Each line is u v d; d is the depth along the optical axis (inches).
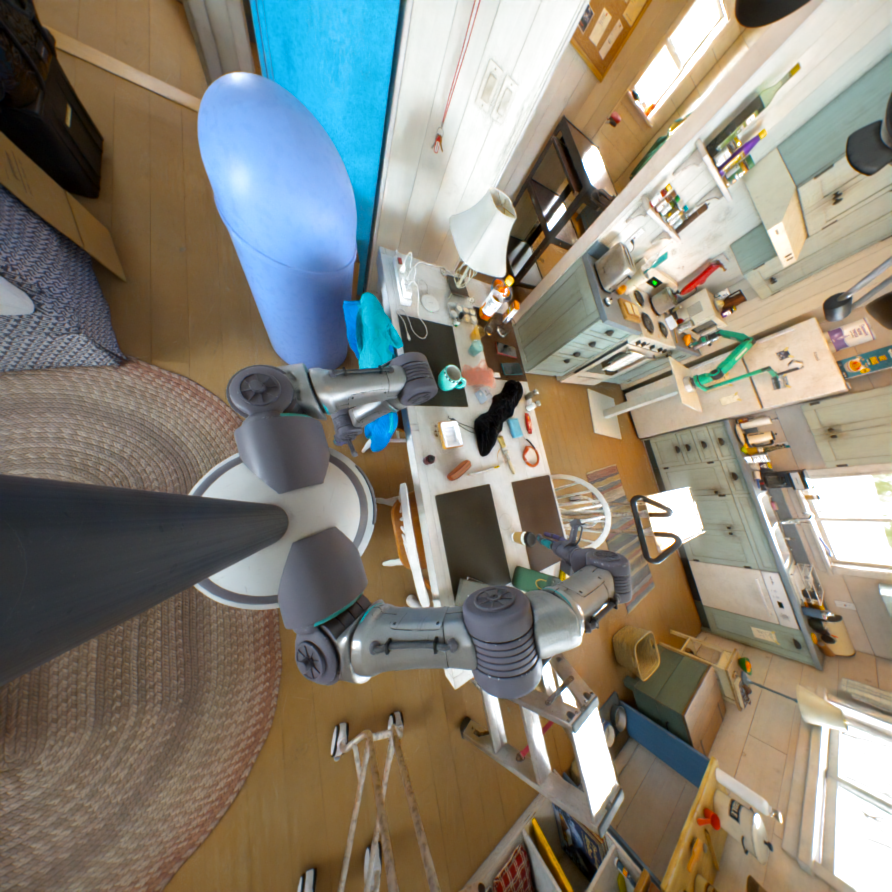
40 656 2.02
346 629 11.45
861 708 78.74
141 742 35.77
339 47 32.26
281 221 28.67
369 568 56.03
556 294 80.56
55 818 31.38
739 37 108.16
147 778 35.35
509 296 54.25
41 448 37.28
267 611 45.75
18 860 29.70
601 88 69.39
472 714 59.95
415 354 16.79
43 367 38.92
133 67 55.39
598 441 116.73
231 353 52.29
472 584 33.55
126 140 51.64
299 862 40.88
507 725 63.64
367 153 42.50
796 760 69.66
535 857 53.25
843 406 89.47
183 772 37.01
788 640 99.88
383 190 47.77
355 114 38.02
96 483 39.14
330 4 29.42
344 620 12.13
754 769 70.01
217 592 10.64
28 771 31.21
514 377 51.90
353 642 10.80
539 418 98.70
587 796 37.90
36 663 2.06
